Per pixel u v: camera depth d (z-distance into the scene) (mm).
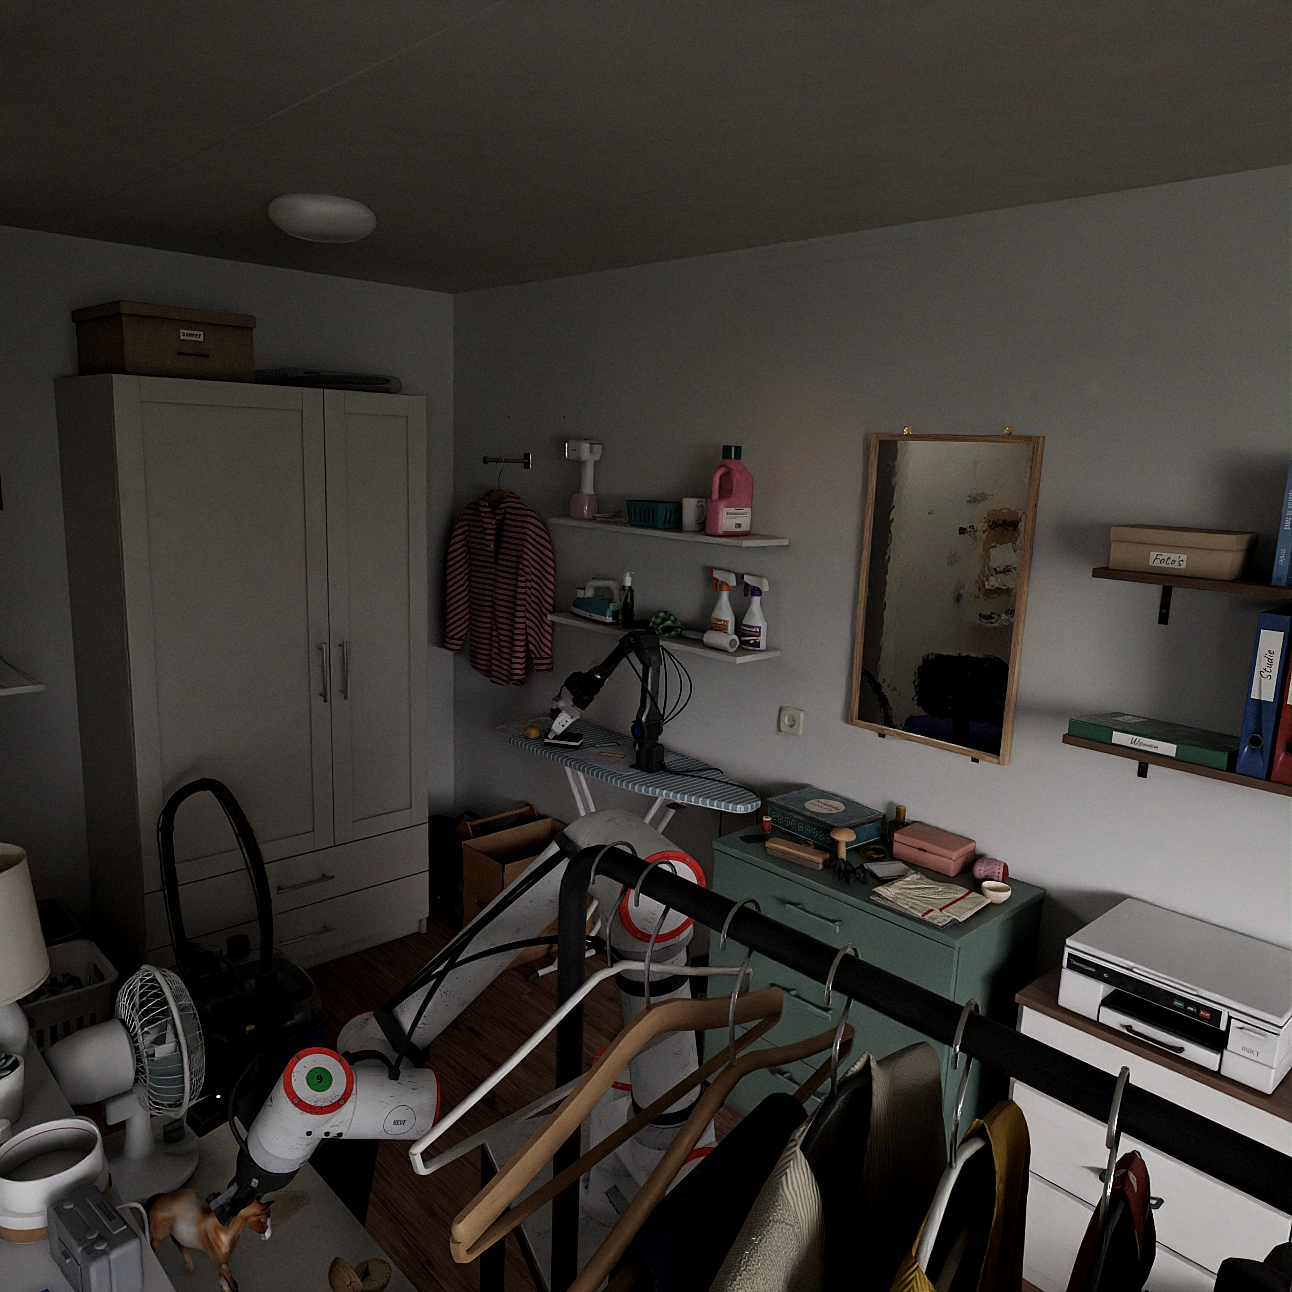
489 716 4312
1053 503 2436
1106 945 2124
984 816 2658
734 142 2005
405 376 4095
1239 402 2125
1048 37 1459
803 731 3070
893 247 2678
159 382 2905
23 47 1640
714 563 3267
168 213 2842
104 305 2938
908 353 2678
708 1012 880
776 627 3106
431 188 2455
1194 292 2165
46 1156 1173
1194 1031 1992
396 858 3715
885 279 2705
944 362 2606
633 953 1232
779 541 3002
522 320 3864
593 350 3586
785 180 2269
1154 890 2358
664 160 2147
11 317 3151
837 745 2983
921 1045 850
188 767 3149
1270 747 1918
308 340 3801
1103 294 2302
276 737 3330
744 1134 792
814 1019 2587
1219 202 2113
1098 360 2325
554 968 3620
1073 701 2451
